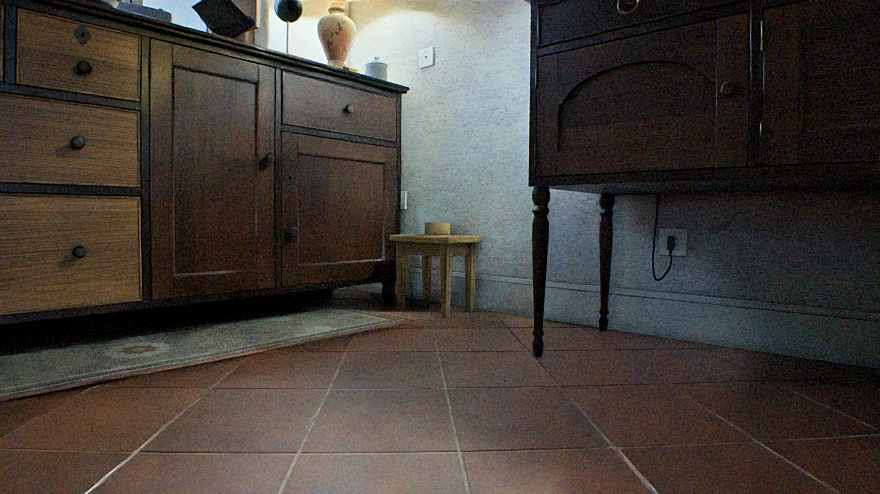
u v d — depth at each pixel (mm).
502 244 1973
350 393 1039
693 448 786
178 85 1449
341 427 866
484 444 804
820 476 687
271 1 2242
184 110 1466
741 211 1415
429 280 2107
